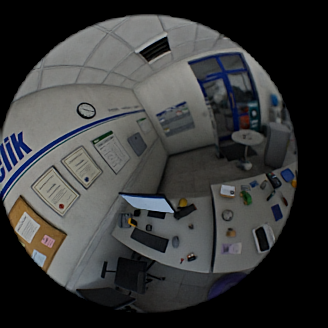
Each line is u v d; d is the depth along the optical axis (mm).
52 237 291
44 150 446
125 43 381
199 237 447
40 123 382
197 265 269
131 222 785
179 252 421
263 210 178
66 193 578
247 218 241
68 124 676
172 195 1782
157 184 2140
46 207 372
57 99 502
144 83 1867
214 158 1906
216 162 1766
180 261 353
